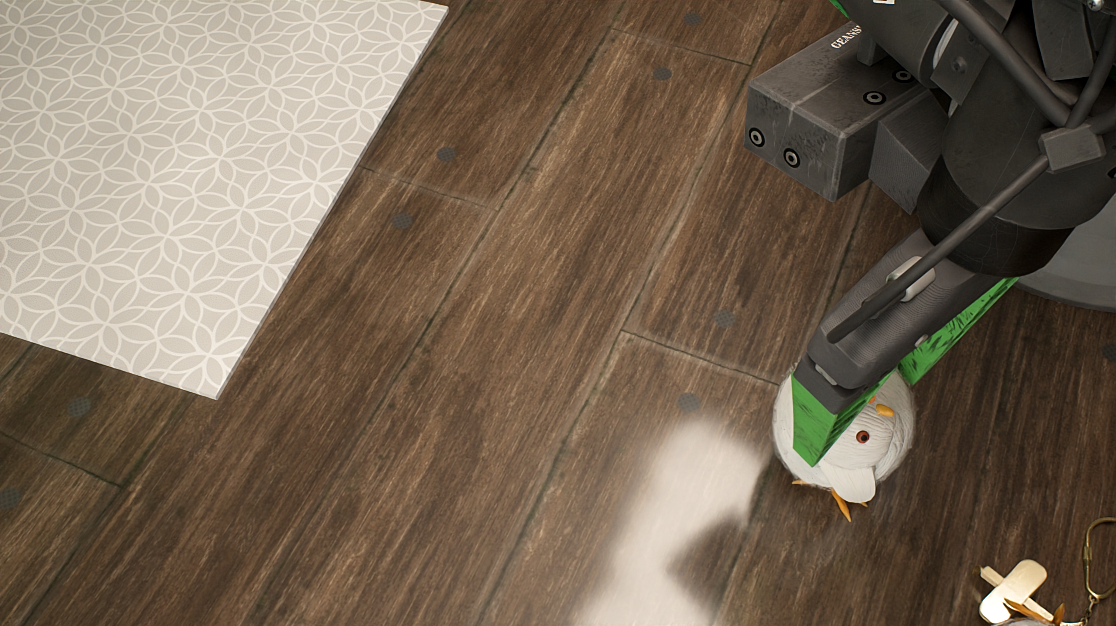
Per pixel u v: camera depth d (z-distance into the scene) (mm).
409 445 587
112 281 650
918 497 562
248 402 605
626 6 784
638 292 641
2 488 579
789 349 615
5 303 643
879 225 664
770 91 394
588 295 640
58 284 650
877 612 529
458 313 635
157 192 689
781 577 540
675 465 576
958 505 559
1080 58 298
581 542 553
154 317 635
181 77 748
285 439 591
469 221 674
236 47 764
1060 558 542
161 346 623
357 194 689
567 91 736
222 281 648
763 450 580
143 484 578
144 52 764
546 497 568
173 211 680
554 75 746
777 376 606
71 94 742
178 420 600
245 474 580
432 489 572
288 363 619
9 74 754
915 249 378
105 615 538
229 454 587
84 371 620
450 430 592
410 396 605
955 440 580
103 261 659
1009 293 633
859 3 353
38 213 682
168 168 701
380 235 670
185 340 625
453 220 675
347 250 664
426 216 678
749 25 769
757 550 548
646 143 708
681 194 682
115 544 559
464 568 547
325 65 751
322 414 600
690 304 635
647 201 680
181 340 625
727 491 567
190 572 550
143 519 567
